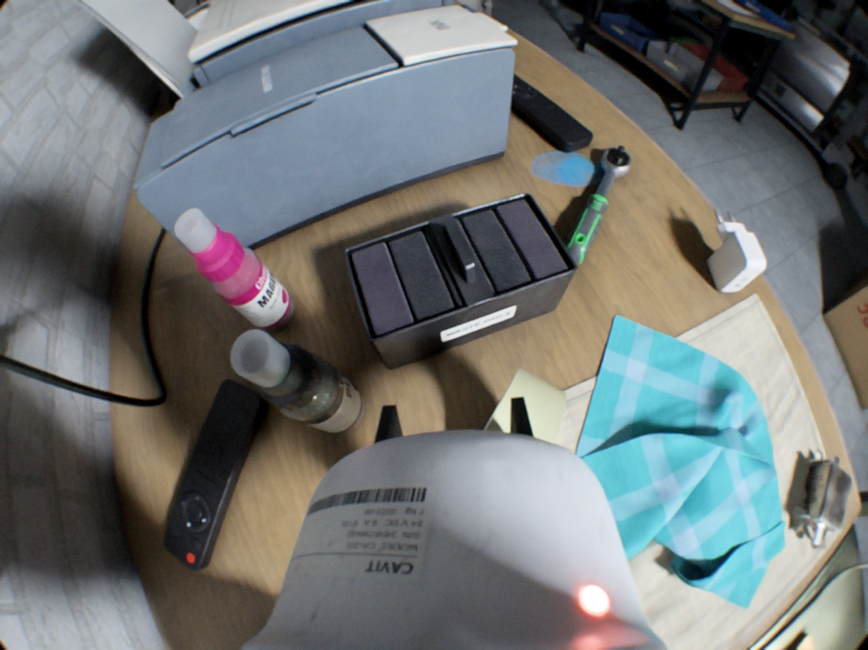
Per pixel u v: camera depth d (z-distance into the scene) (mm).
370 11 230
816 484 162
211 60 210
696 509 176
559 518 55
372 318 205
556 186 307
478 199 305
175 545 188
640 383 229
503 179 313
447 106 244
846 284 1013
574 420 225
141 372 263
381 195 304
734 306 246
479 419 232
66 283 241
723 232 232
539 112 330
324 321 268
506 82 239
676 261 268
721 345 235
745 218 1186
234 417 225
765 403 211
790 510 171
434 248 221
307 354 162
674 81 1315
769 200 1227
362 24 239
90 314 272
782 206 1211
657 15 1556
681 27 2144
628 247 276
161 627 171
